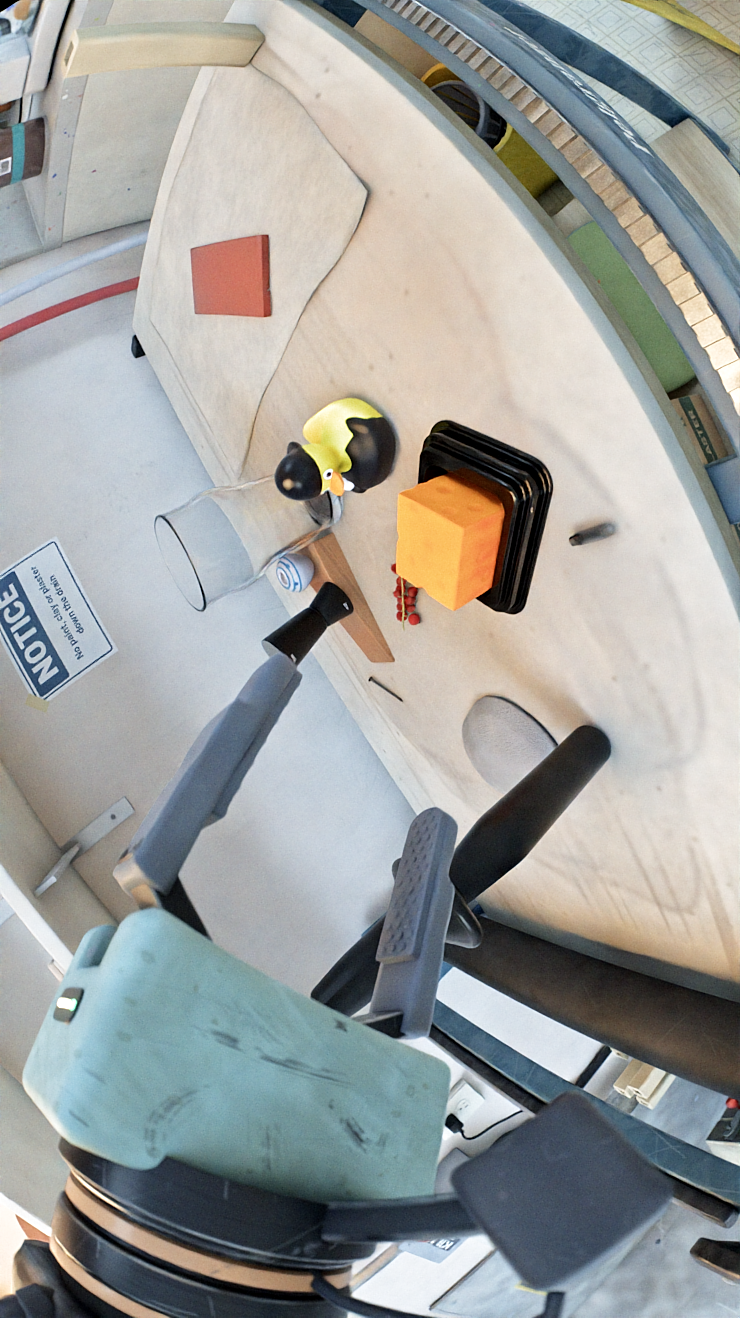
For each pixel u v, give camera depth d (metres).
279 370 0.368
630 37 0.309
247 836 0.704
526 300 0.210
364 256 0.243
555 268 0.190
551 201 0.714
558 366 0.227
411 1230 0.056
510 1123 0.952
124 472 0.597
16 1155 0.320
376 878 0.817
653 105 0.316
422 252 0.221
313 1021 0.092
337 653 0.616
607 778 0.405
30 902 0.344
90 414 0.554
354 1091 0.091
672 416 0.233
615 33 0.312
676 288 0.178
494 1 0.124
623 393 0.216
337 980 0.258
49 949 0.348
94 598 0.583
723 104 0.363
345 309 0.283
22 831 0.434
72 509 0.555
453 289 0.229
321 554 0.461
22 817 0.461
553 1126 0.059
